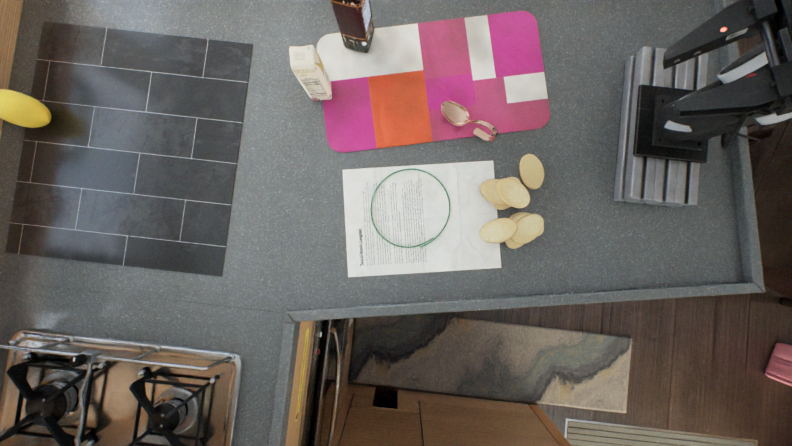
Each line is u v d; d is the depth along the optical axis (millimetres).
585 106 507
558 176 502
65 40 510
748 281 489
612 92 508
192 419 476
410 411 1218
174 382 468
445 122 503
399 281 495
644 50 470
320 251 497
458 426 1154
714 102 305
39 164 501
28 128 503
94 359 432
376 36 509
